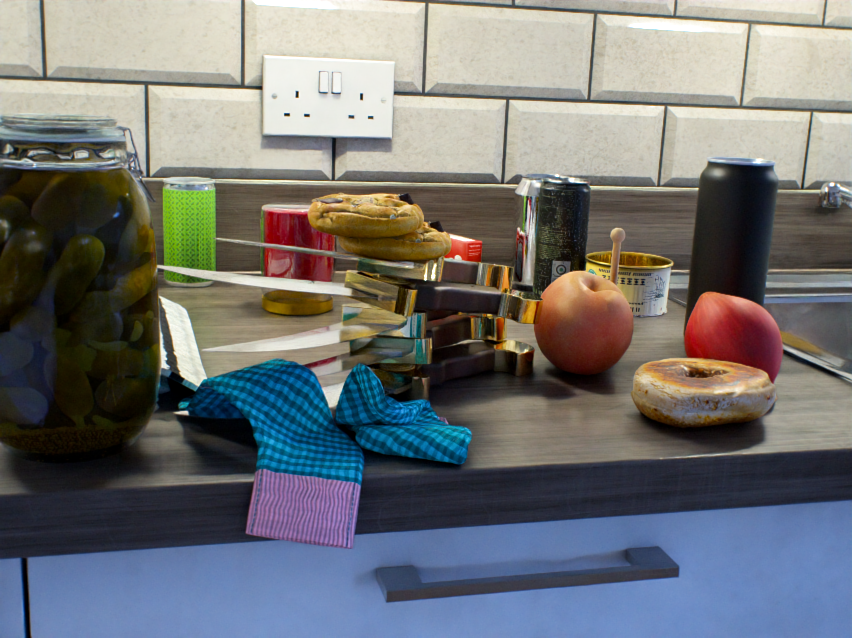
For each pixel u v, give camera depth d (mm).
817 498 675
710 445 666
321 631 633
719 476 651
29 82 1066
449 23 1155
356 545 625
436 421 662
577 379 801
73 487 555
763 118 1281
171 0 1077
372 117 1152
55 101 1072
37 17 1053
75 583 586
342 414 637
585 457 635
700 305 781
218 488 570
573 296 789
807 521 706
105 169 564
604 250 1258
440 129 1181
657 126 1249
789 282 1270
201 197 1049
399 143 1173
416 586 611
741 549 697
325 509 571
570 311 784
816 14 1265
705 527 686
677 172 1268
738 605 708
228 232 1139
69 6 1054
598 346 783
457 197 1195
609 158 1242
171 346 787
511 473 614
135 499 560
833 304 1209
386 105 1150
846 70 1293
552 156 1223
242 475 582
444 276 776
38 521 549
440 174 1195
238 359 814
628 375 819
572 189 1039
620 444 661
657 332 967
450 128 1184
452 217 1199
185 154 1117
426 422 660
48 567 580
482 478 610
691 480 647
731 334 749
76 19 1059
